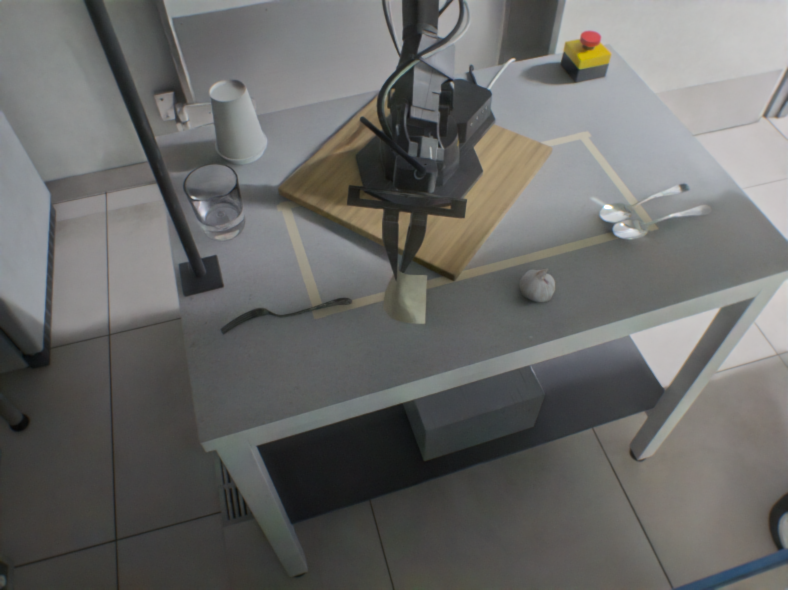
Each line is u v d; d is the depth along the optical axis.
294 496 1.348
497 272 1.002
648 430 1.518
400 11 1.924
